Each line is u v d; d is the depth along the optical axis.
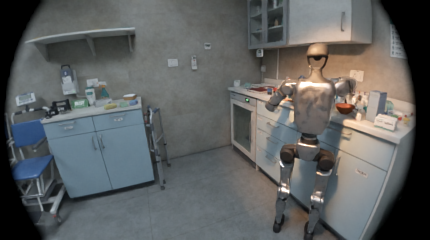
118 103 1.778
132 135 1.683
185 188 1.860
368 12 1.109
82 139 1.525
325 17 1.232
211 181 1.947
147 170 1.833
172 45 2.061
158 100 2.175
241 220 1.437
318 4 1.258
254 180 1.918
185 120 2.372
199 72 2.264
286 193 1.187
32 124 1.518
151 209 1.597
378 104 0.865
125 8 1.778
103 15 1.721
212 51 2.251
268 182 1.870
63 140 1.465
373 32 1.167
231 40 2.301
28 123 1.501
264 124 1.771
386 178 0.793
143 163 1.797
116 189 1.834
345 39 1.130
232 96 2.305
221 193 1.761
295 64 1.990
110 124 1.583
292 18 1.527
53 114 1.474
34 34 1.505
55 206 1.386
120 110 1.576
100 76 1.874
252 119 1.950
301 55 1.887
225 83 2.436
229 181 1.929
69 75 1.684
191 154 2.535
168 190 1.842
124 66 1.937
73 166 1.551
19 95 1.474
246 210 1.535
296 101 0.966
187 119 2.378
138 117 1.658
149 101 2.139
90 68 1.815
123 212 1.562
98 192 1.703
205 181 1.953
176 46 2.080
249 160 2.199
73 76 1.743
